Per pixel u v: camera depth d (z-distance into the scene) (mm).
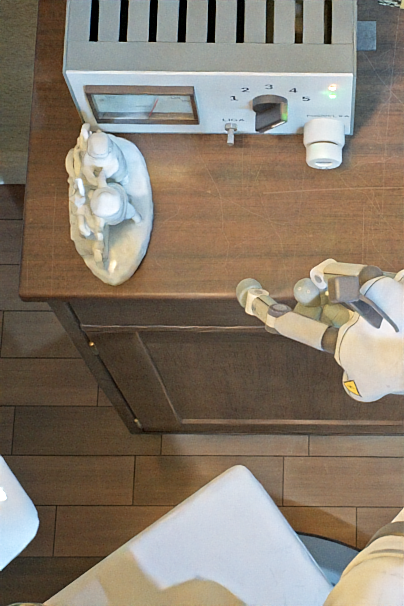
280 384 1912
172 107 1423
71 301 1459
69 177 1452
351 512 2235
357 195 1477
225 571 1257
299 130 1476
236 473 1283
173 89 1374
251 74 1353
